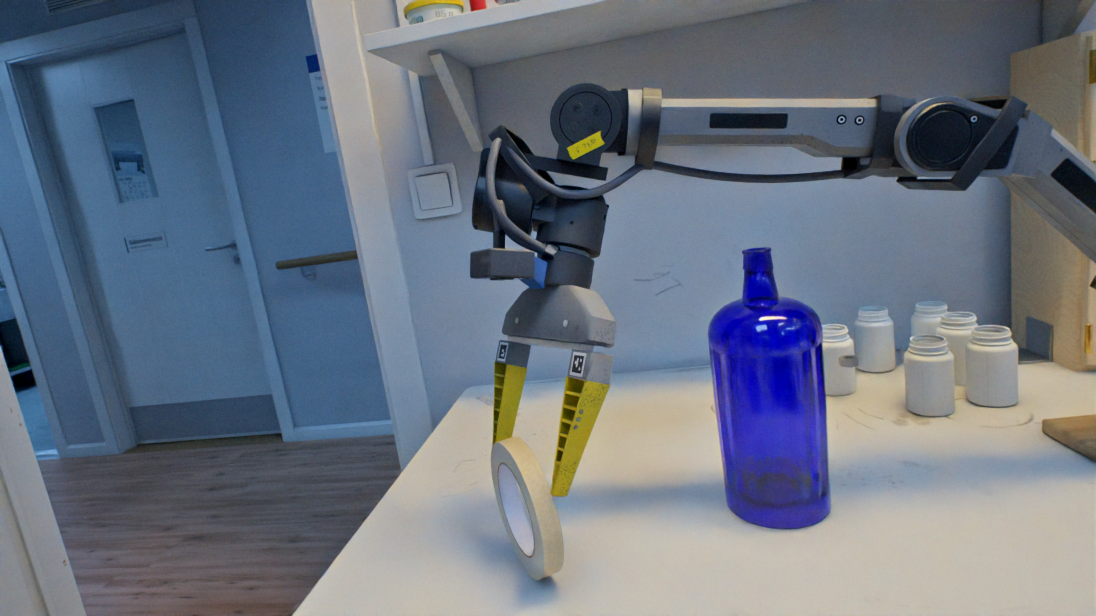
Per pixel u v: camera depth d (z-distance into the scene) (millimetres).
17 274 3141
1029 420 640
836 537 500
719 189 922
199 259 3033
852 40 851
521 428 827
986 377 677
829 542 495
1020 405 677
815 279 925
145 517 2448
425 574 535
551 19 736
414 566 549
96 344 3179
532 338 546
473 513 625
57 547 1452
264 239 2856
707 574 479
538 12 708
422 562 554
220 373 3149
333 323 2883
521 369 572
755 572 473
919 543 478
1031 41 815
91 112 2970
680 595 461
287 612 1713
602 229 524
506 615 468
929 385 673
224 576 1941
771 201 913
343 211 2758
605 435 764
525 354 574
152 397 3255
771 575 467
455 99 868
